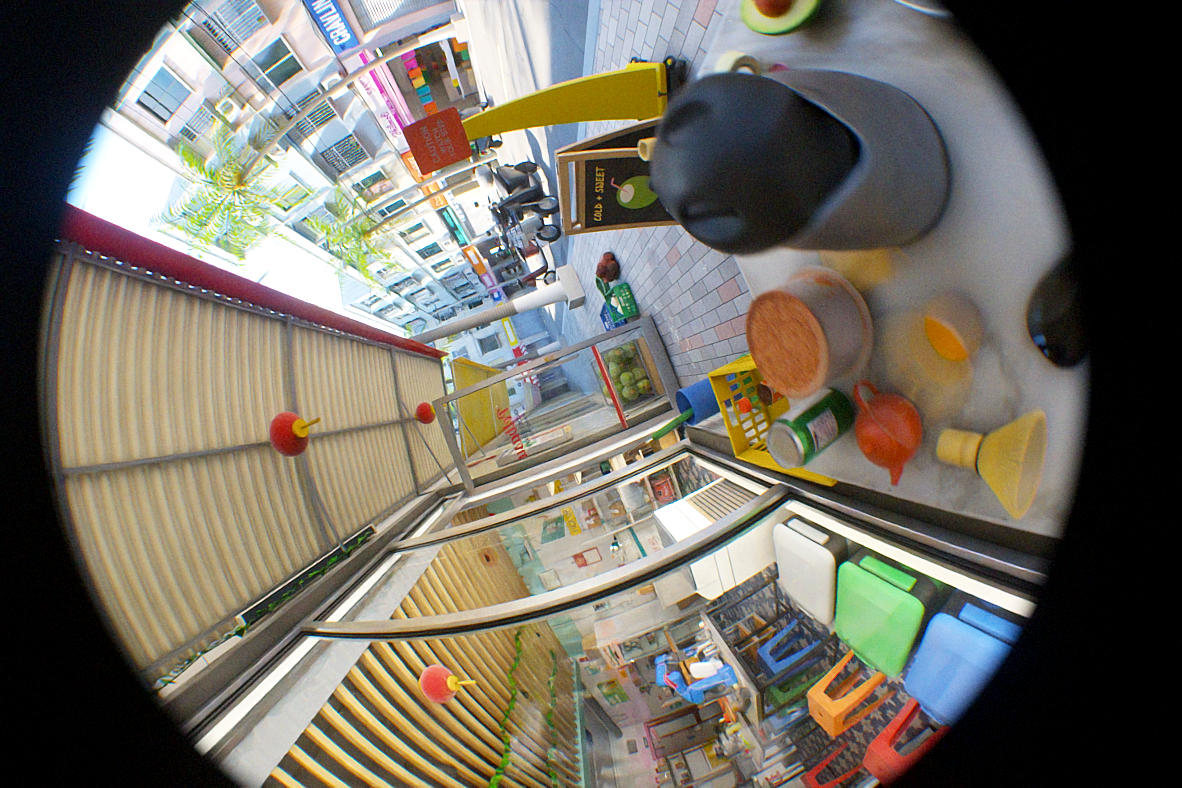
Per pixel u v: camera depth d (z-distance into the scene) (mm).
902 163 68
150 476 364
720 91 85
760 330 278
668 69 852
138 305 364
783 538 762
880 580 351
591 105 988
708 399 1391
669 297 2182
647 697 3622
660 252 2014
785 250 291
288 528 1046
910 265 139
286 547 993
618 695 3625
